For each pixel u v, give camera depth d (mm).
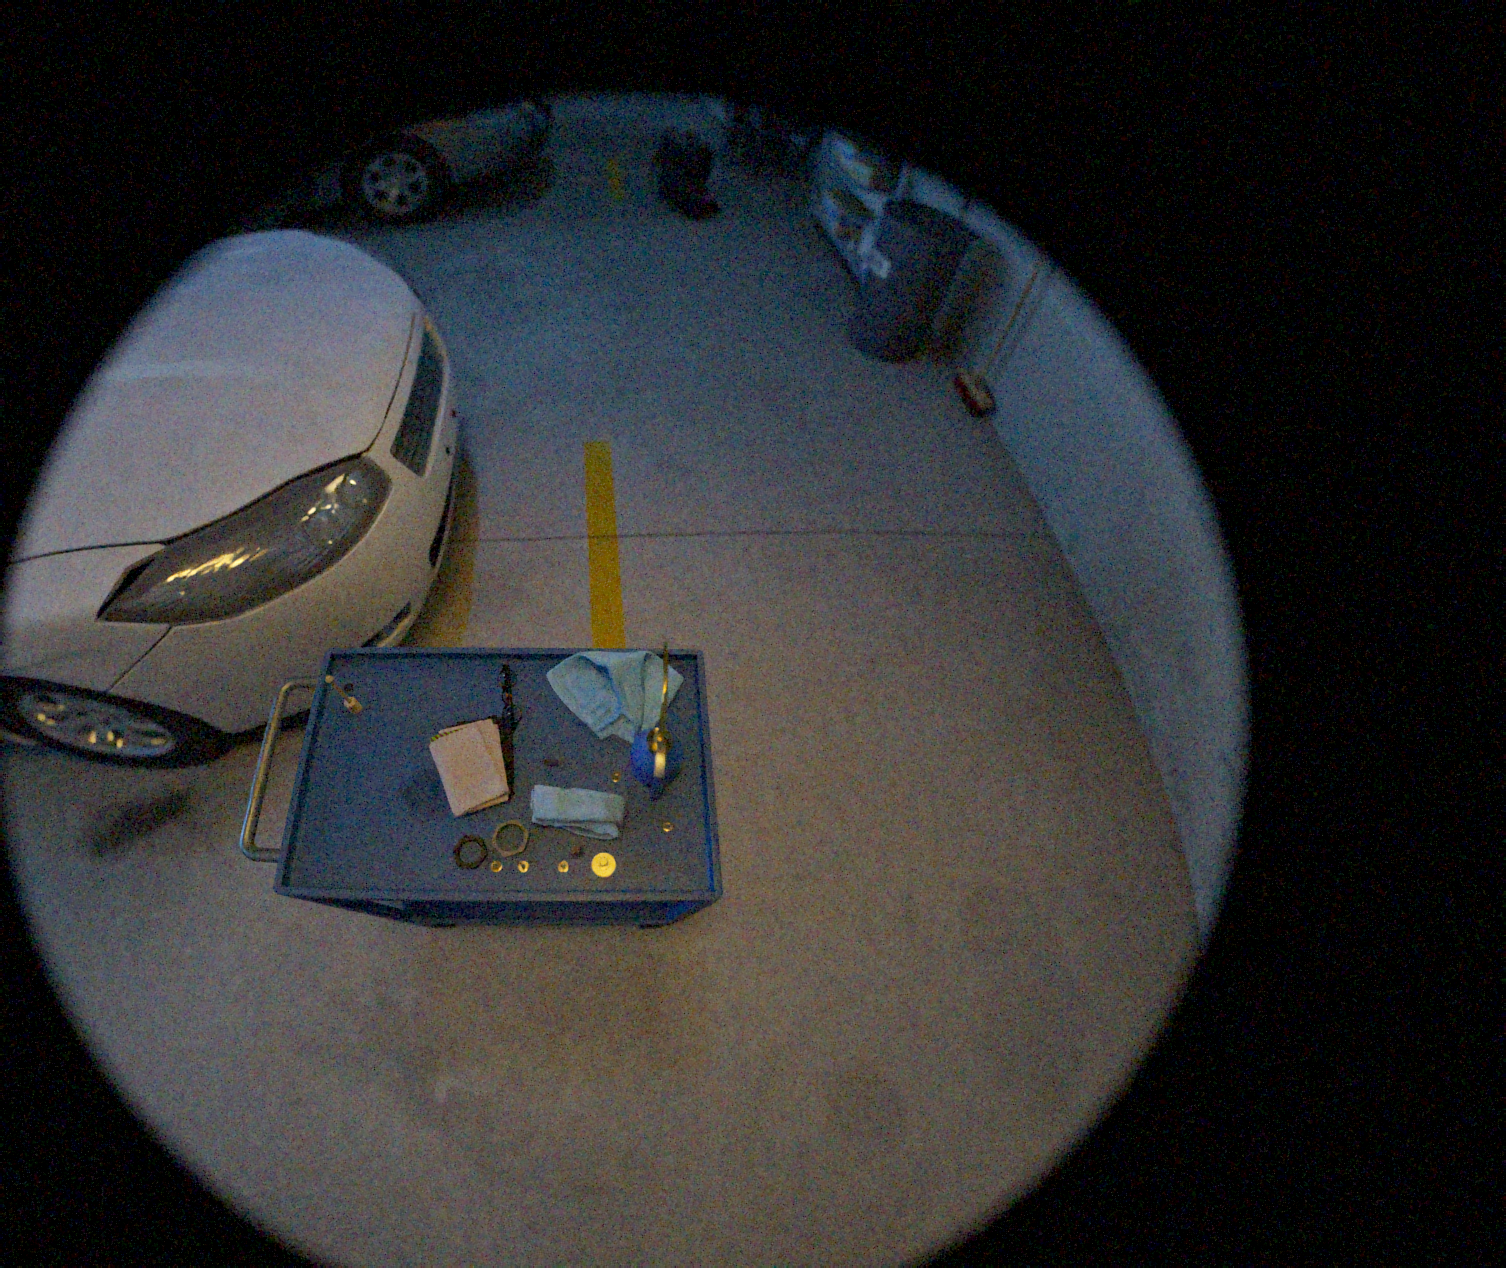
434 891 790
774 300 2894
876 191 2650
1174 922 1525
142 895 1504
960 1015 1432
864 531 2158
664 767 746
